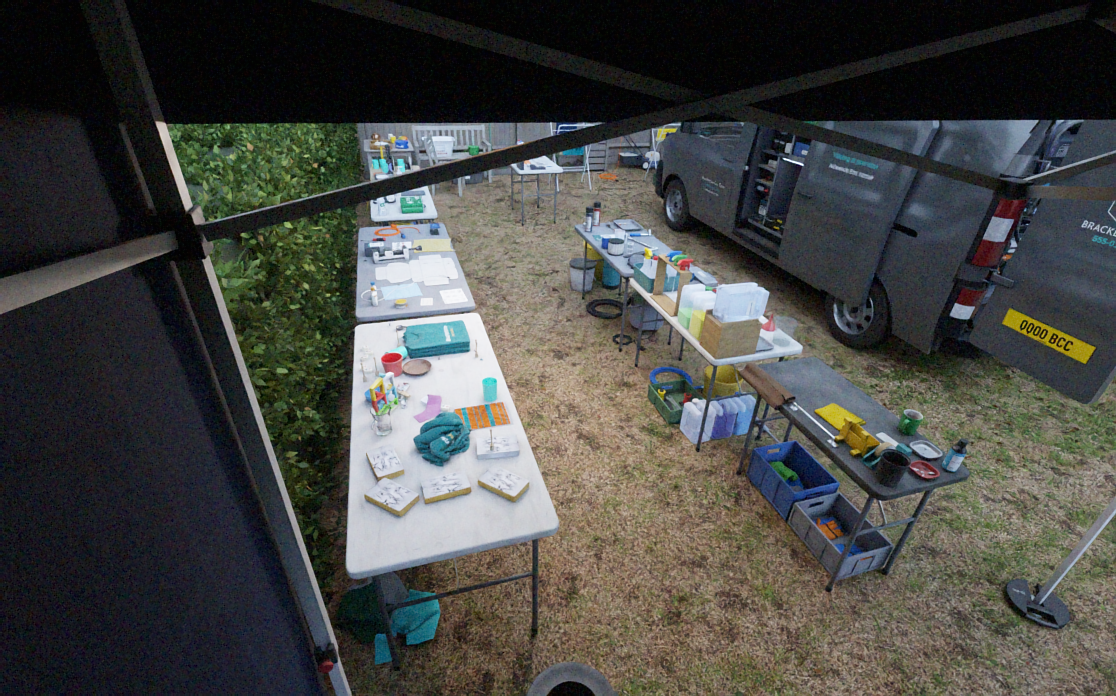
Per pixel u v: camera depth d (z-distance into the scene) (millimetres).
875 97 956
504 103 766
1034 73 1008
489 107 761
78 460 468
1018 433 3736
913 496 3178
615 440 3518
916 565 2756
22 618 383
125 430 548
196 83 655
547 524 1950
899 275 4061
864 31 894
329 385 3138
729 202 5984
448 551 1835
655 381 4084
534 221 7519
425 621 2382
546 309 5142
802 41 868
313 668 1170
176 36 630
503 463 2216
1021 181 1075
